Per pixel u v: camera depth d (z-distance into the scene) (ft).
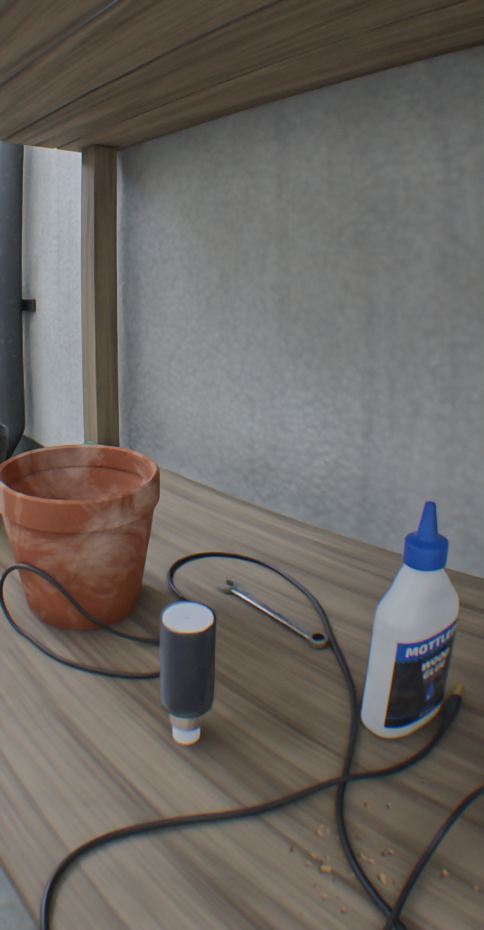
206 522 2.119
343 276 2.123
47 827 0.690
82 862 0.620
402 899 0.496
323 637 1.276
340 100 2.138
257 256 2.486
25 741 0.913
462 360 1.721
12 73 1.965
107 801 0.763
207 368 2.725
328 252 2.183
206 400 2.724
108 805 0.753
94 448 1.795
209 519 2.148
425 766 0.786
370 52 1.768
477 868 0.533
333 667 1.159
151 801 0.766
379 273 1.996
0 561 1.745
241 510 2.230
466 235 1.726
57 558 1.327
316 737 0.919
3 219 4.224
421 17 1.475
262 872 0.596
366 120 2.044
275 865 0.608
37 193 4.293
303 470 2.232
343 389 2.101
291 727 0.959
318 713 0.996
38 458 1.729
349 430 2.067
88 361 3.128
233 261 2.604
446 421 1.751
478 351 1.677
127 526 1.384
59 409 3.950
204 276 2.760
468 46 1.646
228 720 0.997
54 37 1.667
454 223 1.762
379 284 1.994
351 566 1.681
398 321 1.925
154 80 2.098
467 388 1.699
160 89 2.206
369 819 0.681
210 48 1.785
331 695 1.053
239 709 1.032
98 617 1.366
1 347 4.181
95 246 3.104
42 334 4.173
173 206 2.963
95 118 2.611
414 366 1.865
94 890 0.565
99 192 3.135
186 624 0.935
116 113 2.536
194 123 2.726
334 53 1.796
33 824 0.694
